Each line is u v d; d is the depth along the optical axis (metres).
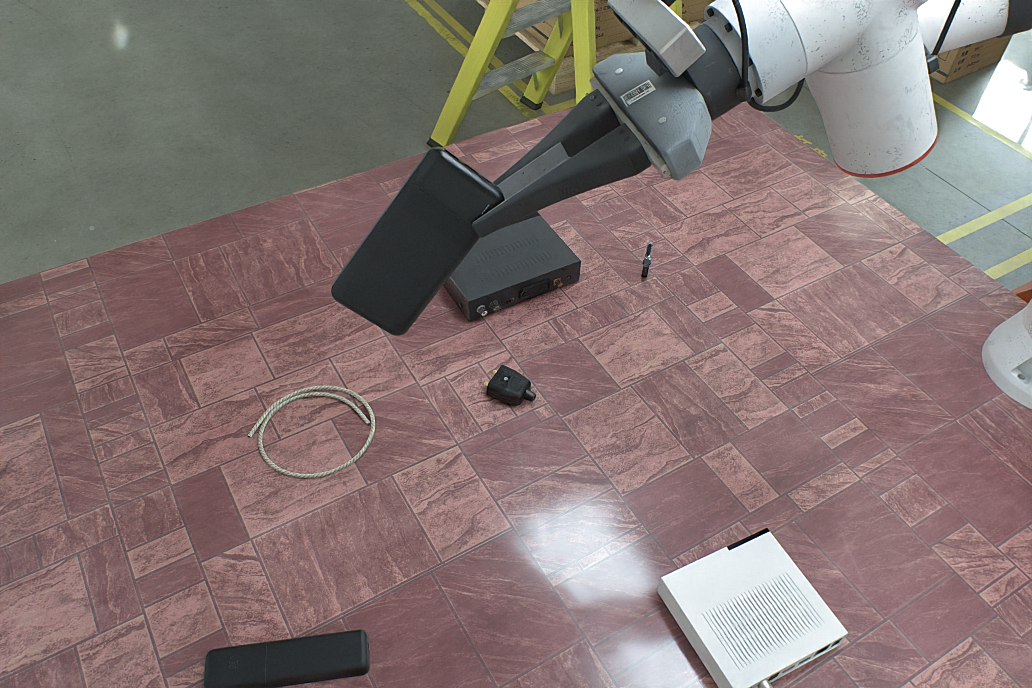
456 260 0.628
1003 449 0.957
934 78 3.220
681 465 0.931
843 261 1.170
